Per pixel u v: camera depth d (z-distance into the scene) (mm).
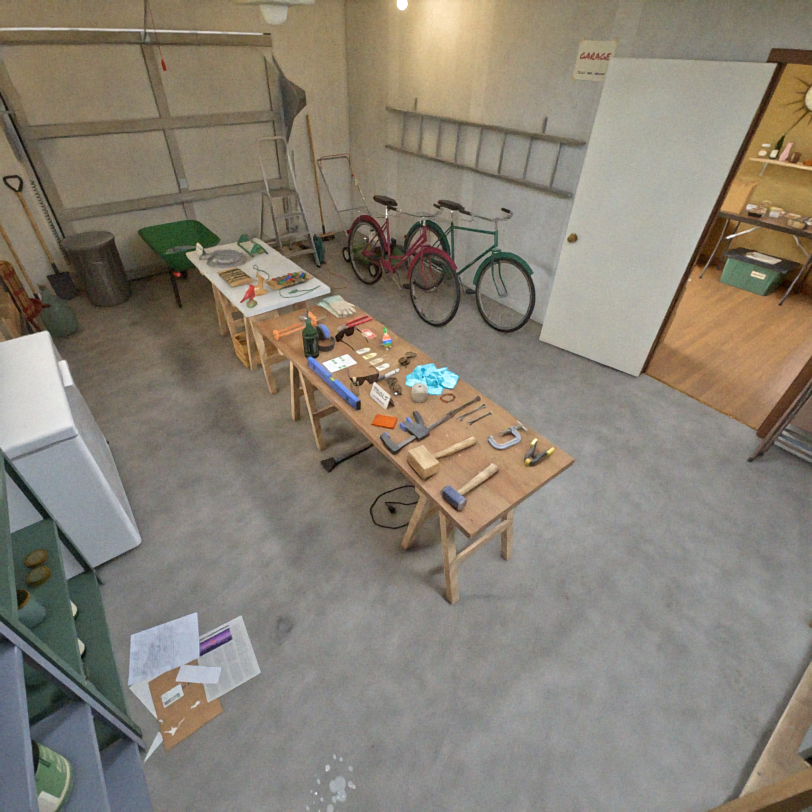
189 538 2332
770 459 2867
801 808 1103
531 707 1768
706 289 4888
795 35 2207
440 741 1676
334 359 2340
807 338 4097
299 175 5338
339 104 5187
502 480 1721
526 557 2287
